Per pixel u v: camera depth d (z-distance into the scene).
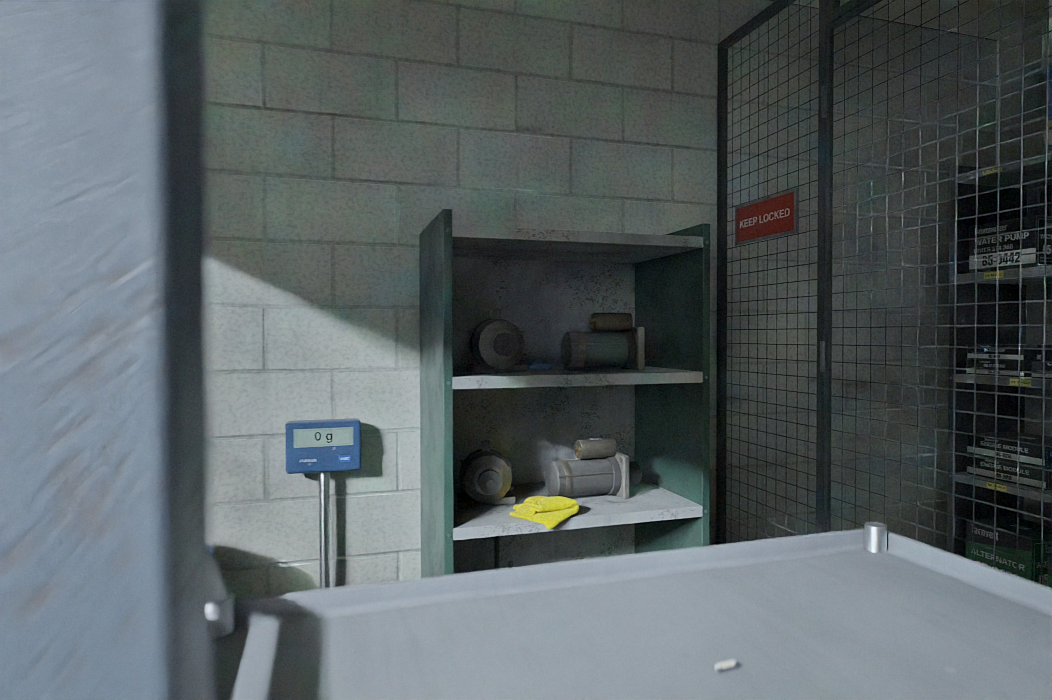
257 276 1.991
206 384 0.127
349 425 1.991
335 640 0.559
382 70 2.091
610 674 0.502
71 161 0.093
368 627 0.584
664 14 2.387
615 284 2.336
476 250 1.992
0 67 0.090
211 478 1.961
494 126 2.203
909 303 2.749
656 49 2.379
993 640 0.557
